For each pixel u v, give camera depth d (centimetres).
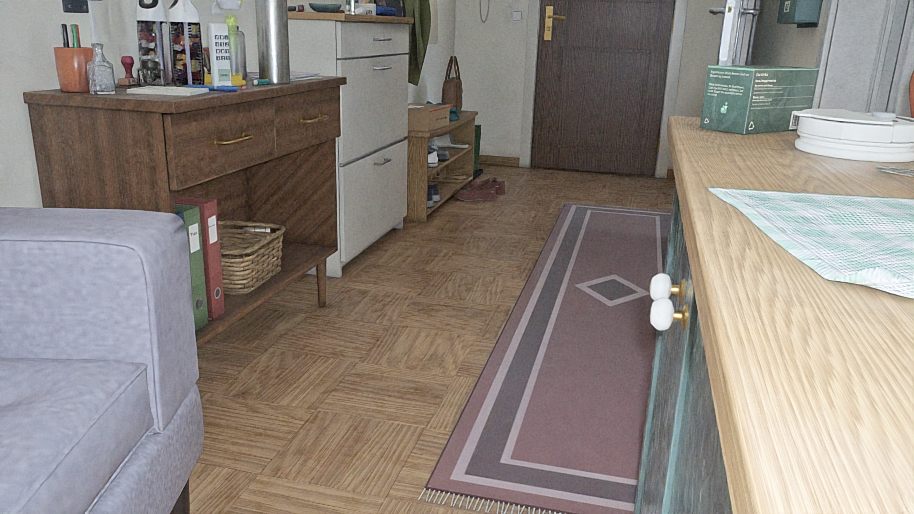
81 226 115.0
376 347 228.9
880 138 68.5
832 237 42.0
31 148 166.5
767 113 86.2
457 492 158.3
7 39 157.2
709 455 45.4
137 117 156.3
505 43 511.3
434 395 200.5
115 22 188.3
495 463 169.2
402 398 198.3
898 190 56.4
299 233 257.2
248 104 184.7
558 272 303.9
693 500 50.7
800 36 224.5
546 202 428.4
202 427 140.6
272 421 184.7
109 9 185.8
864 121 68.6
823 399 23.3
